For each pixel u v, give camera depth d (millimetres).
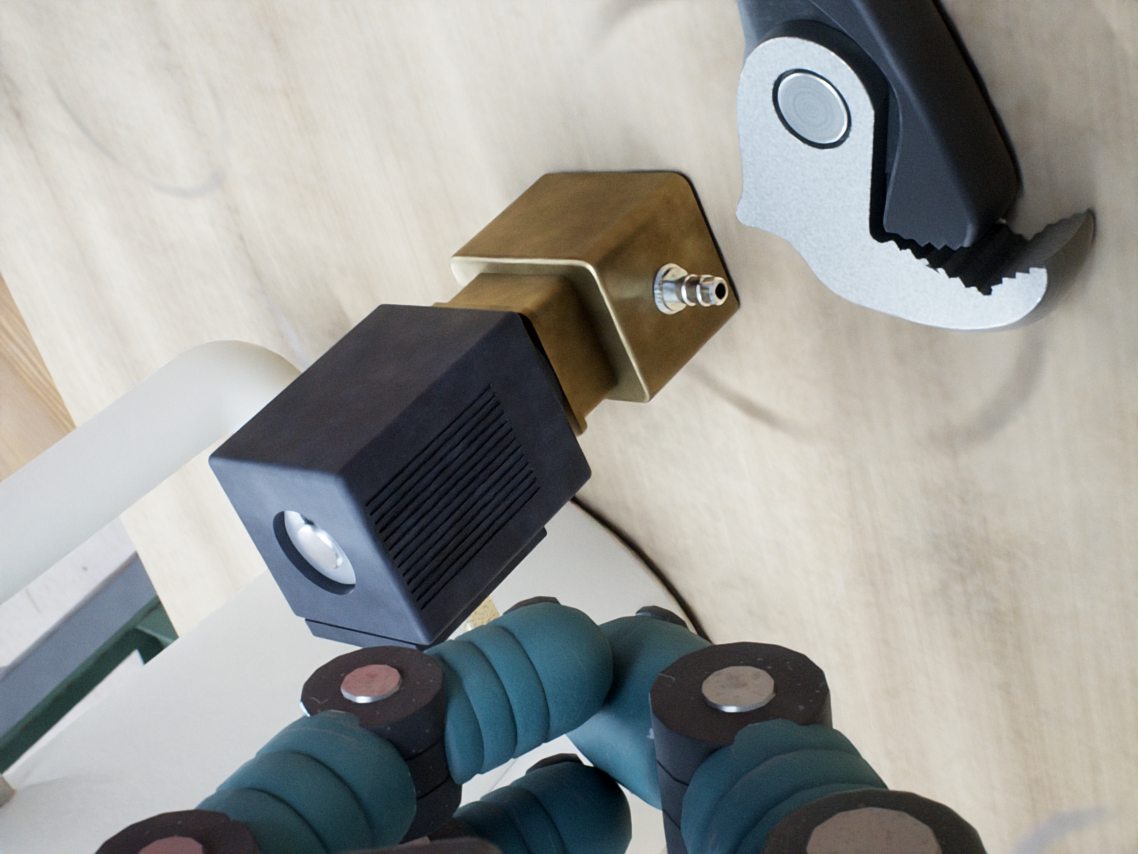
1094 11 273
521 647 239
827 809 217
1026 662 365
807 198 306
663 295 336
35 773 378
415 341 321
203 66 408
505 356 316
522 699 237
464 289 342
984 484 343
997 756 387
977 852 209
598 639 244
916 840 211
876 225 303
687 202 340
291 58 388
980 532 351
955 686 382
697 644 253
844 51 286
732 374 366
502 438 317
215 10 394
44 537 379
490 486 316
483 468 315
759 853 219
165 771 367
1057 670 361
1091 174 290
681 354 342
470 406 311
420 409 304
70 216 478
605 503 416
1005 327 299
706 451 385
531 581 403
